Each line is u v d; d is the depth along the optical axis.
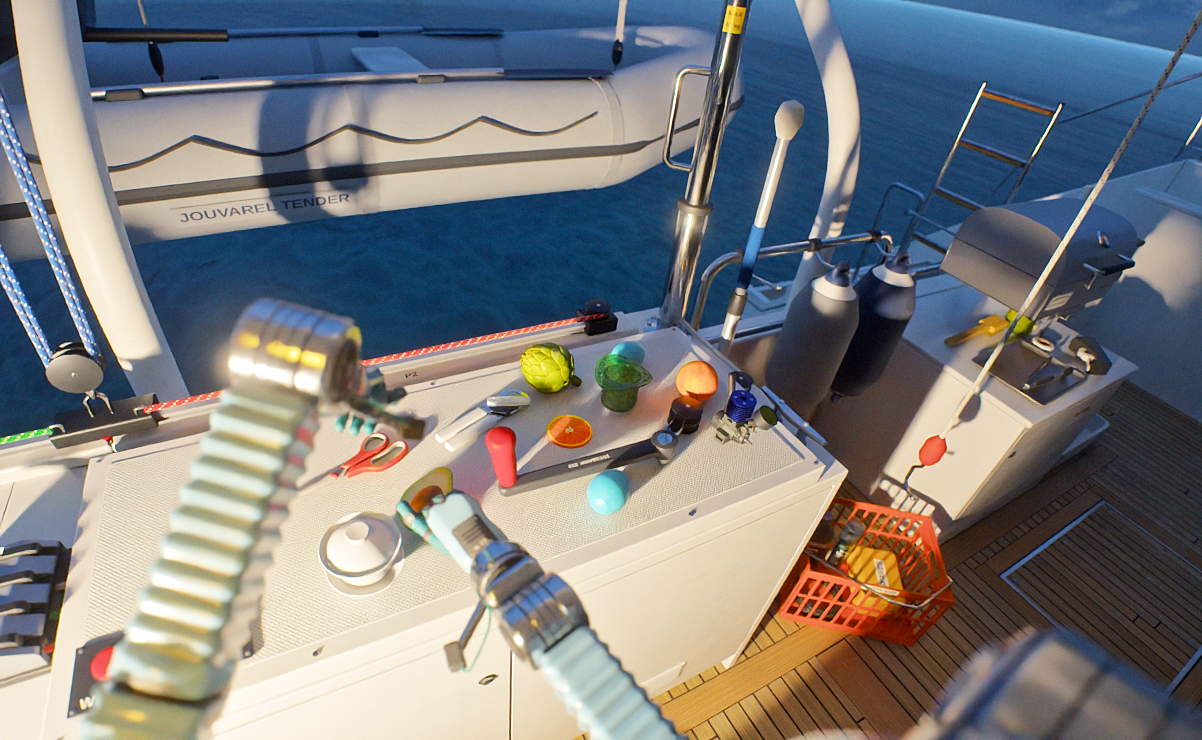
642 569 0.856
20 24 0.818
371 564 0.660
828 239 1.494
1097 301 2.274
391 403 0.553
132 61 2.083
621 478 0.820
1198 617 1.714
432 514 0.588
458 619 0.704
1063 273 1.418
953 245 1.664
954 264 1.675
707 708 1.410
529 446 0.929
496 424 0.963
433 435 0.929
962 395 1.627
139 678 0.290
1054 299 1.489
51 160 0.834
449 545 0.575
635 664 1.111
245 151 1.463
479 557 0.549
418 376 1.069
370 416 0.438
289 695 0.633
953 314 1.919
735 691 1.450
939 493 1.762
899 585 1.642
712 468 0.926
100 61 2.039
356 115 1.594
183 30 1.727
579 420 0.980
